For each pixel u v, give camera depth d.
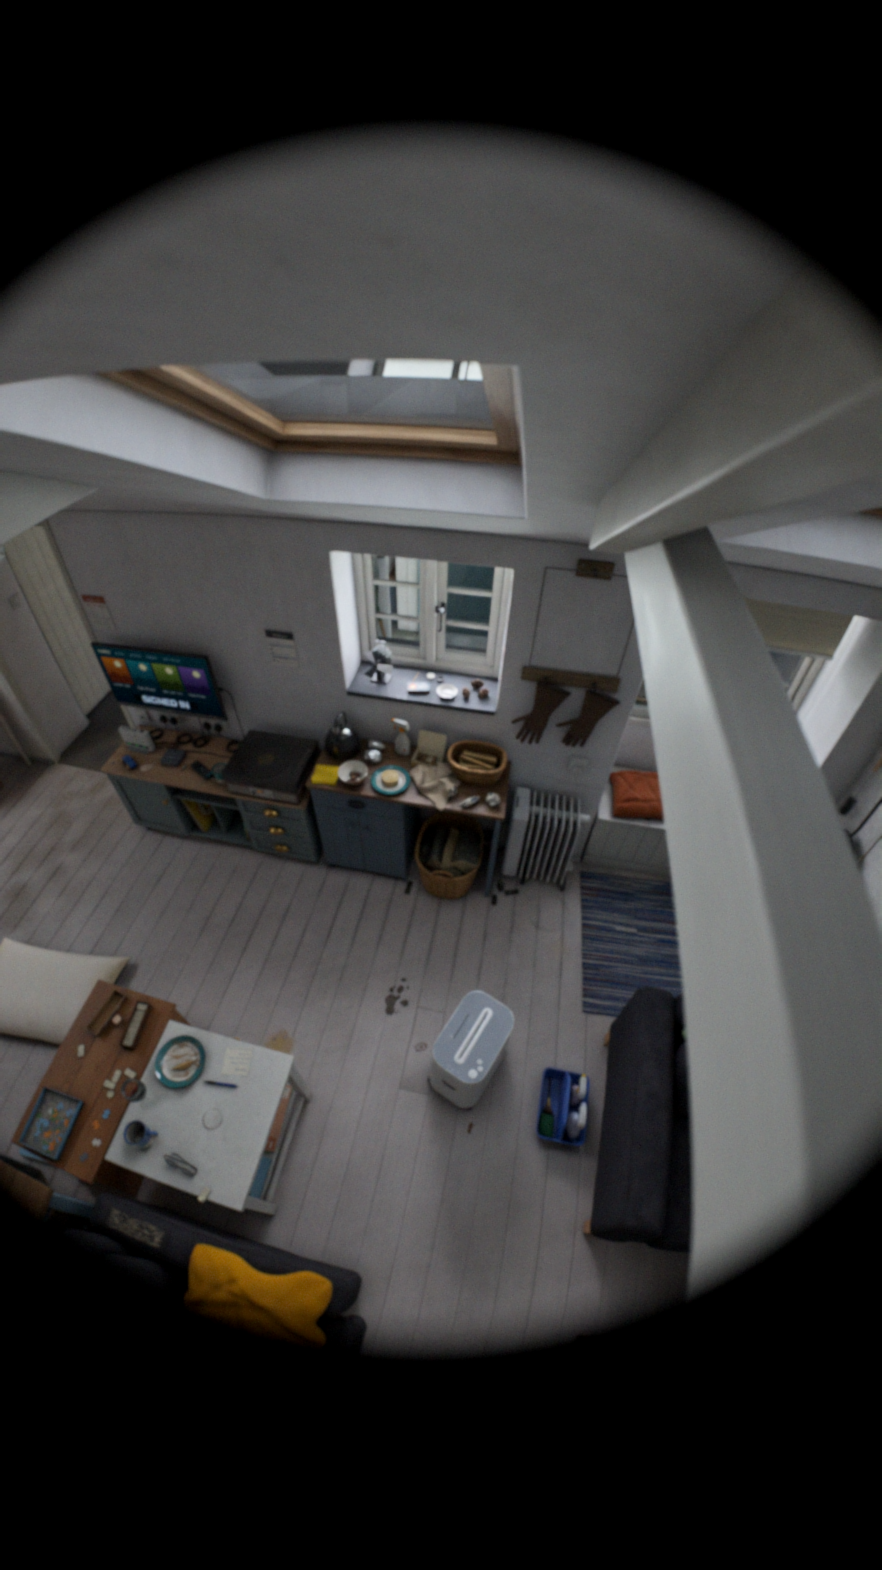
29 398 0.752
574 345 0.363
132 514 2.335
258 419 1.290
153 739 3.217
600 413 0.509
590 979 2.787
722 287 0.252
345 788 2.709
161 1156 1.710
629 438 0.581
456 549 2.152
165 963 2.827
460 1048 2.130
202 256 0.272
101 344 0.407
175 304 0.337
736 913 0.385
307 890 3.179
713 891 0.434
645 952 2.892
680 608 0.653
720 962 0.395
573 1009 2.678
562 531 1.682
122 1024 2.166
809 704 2.654
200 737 3.217
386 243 0.257
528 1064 2.486
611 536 0.825
